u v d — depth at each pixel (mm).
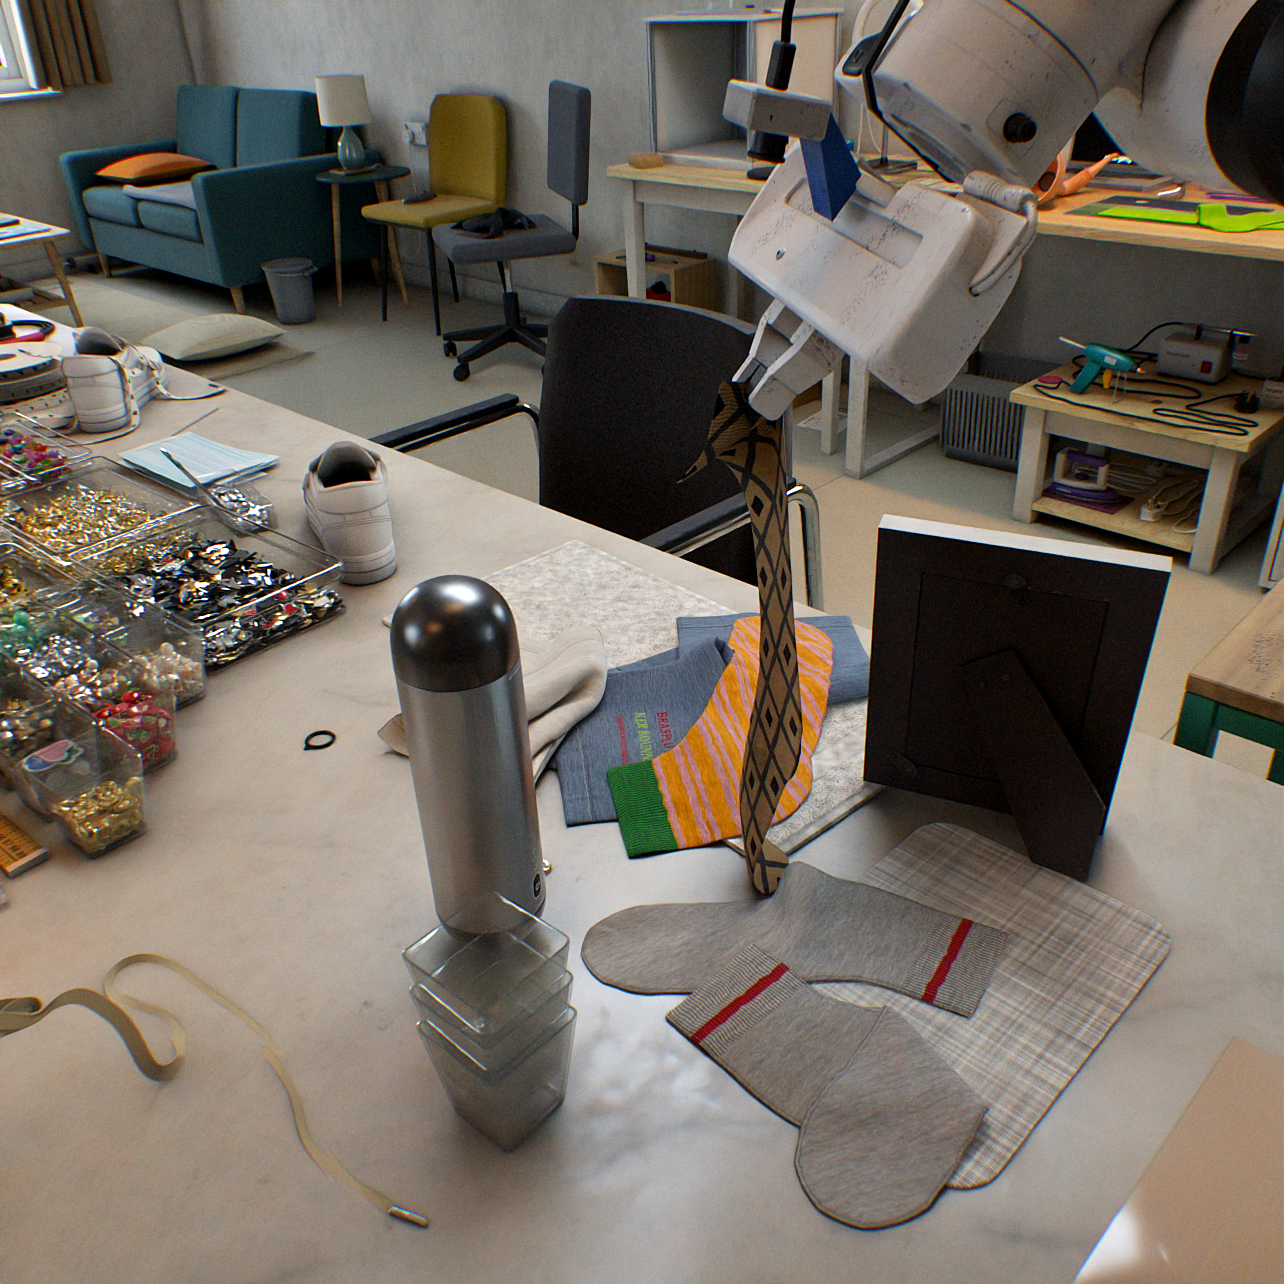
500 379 4198
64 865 773
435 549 1177
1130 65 509
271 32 5559
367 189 5283
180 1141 584
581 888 733
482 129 4701
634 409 1733
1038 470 2893
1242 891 708
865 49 560
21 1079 621
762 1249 523
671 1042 626
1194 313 3125
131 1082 617
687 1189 550
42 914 732
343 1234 537
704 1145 570
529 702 858
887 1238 525
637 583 1085
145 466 1371
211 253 4939
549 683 869
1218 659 874
